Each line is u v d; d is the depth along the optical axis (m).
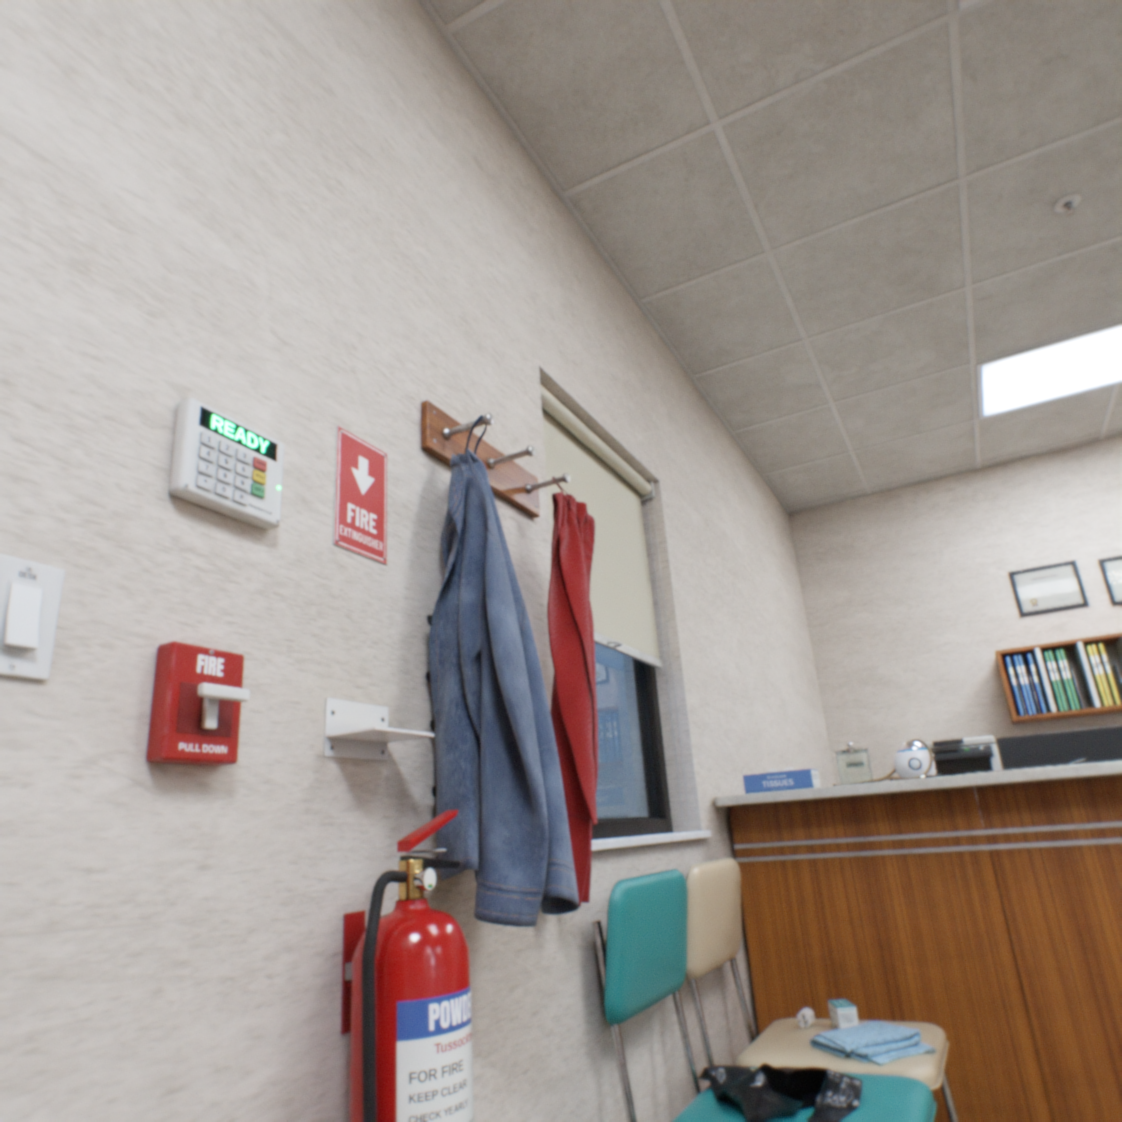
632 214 2.516
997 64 2.095
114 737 0.816
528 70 2.019
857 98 2.165
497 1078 1.249
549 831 1.182
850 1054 1.729
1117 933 2.021
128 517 0.885
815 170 2.396
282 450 1.087
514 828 1.168
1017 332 3.294
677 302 2.953
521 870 1.143
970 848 2.217
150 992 0.793
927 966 2.193
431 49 1.845
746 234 2.636
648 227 2.575
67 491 0.828
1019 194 2.548
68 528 0.821
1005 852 2.178
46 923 0.722
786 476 4.518
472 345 1.708
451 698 1.247
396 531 1.322
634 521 2.604
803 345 3.278
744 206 2.516
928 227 2.664
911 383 3.629
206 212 1.092
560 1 1.858
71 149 0.922
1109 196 2.584
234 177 1.157
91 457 0.861
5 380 0.795
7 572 0.752
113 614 0.844
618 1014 1.508
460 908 1.258
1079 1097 1.971
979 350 3.405
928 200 2.545
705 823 2.382
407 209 1.586
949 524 4.593
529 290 2.057
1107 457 4.303
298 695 1.052
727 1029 2.178
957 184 2.489
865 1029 1.814
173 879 0.840
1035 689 4.066
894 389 3.670
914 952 2.216
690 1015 1.974
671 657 2.530
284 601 1.065
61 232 0.887
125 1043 0.761
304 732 1.047
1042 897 2.113
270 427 1.113
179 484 0.928
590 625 1.642
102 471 0.869
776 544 4.464
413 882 1.011
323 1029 0.971
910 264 2.838
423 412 1.461
